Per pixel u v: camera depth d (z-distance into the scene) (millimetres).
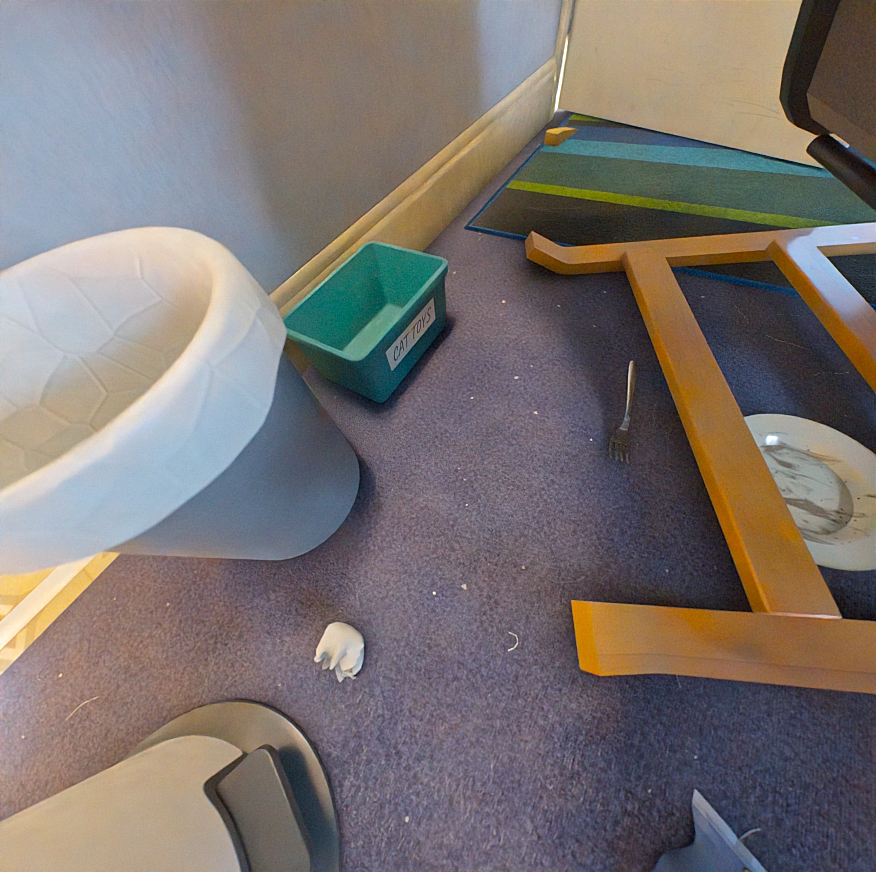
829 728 262
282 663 333
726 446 348
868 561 300
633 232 623
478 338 536
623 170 748
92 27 236
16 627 383
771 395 419
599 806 256
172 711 323
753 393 423
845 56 296
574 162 796
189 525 209
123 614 377
